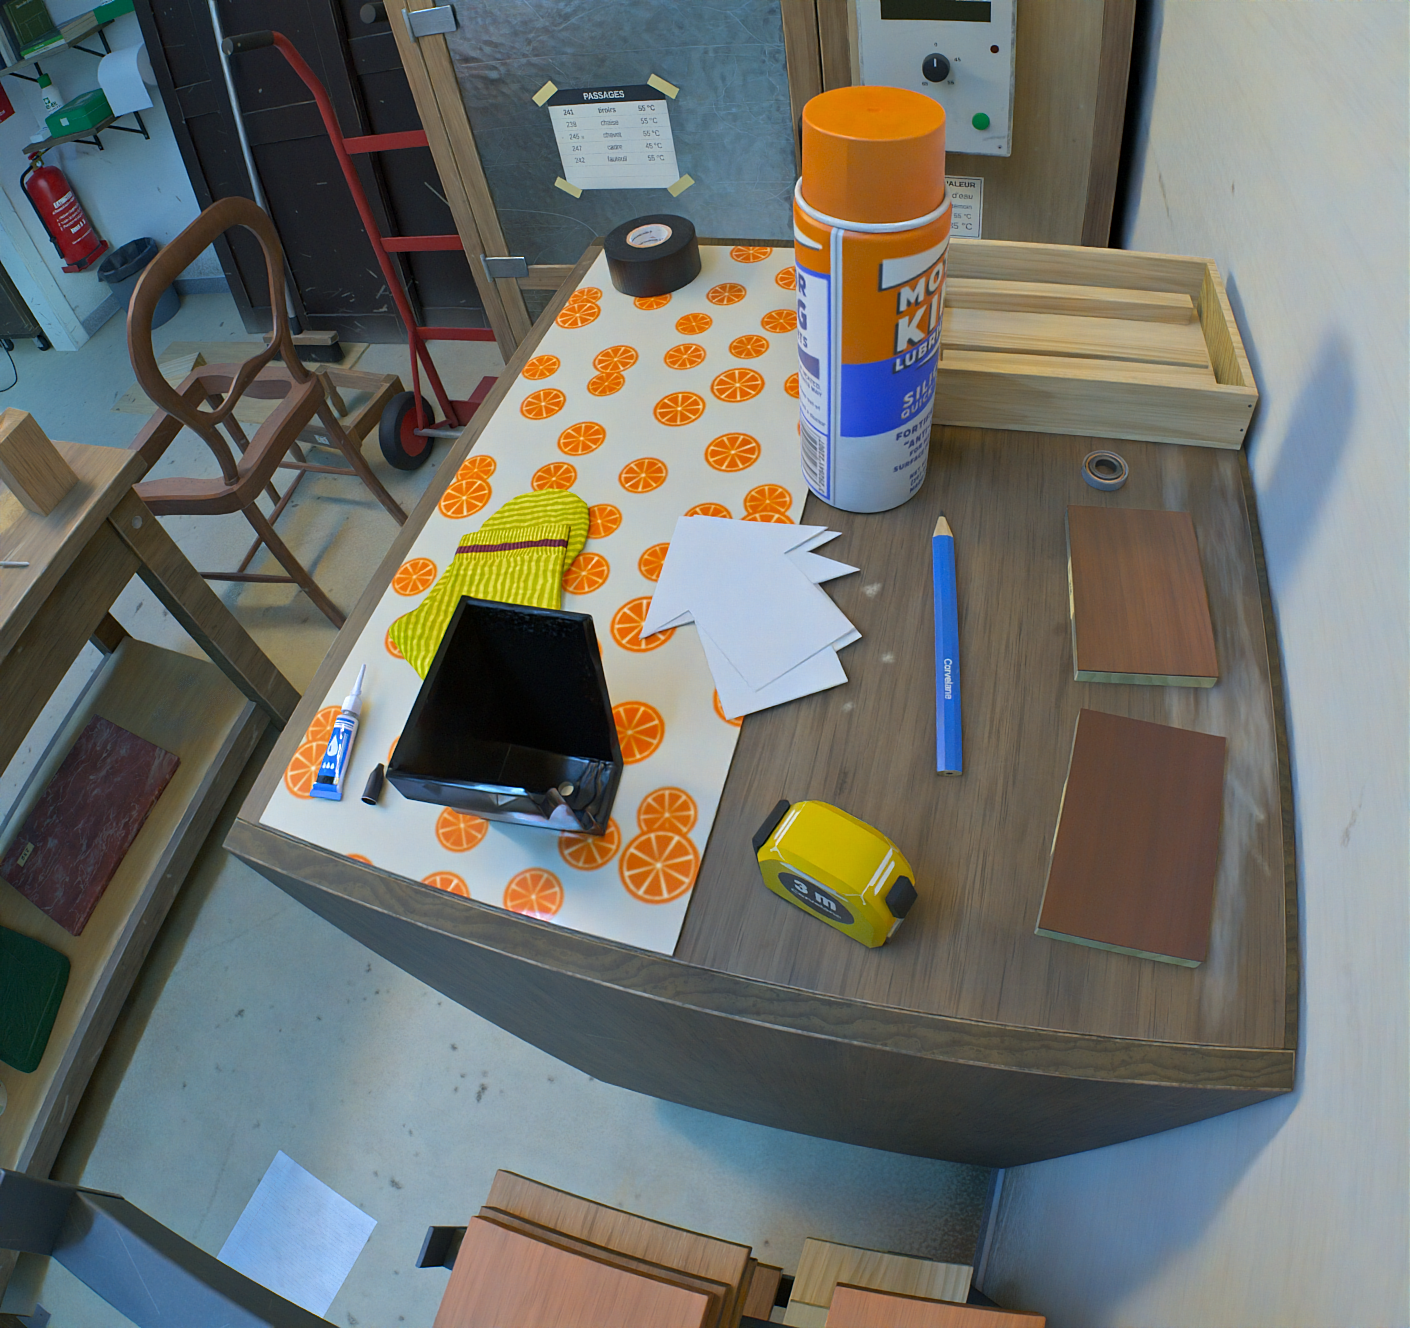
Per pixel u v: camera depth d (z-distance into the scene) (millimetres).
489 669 438
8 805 1608
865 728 458
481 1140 1129
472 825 442
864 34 969
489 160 1341
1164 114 901
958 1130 592
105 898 1281
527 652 423
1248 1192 311
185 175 2685
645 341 710
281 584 1978
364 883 427
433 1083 1195
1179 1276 345
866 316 446
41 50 2127
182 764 1468
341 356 2556
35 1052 1058
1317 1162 261
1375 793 309
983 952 369
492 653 431
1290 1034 313
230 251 2598
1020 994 353
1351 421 386
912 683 473
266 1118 1153
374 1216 1045
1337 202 405
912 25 944
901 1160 1056
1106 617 469
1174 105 844
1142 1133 458
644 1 1086
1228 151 632
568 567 553
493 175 1361
